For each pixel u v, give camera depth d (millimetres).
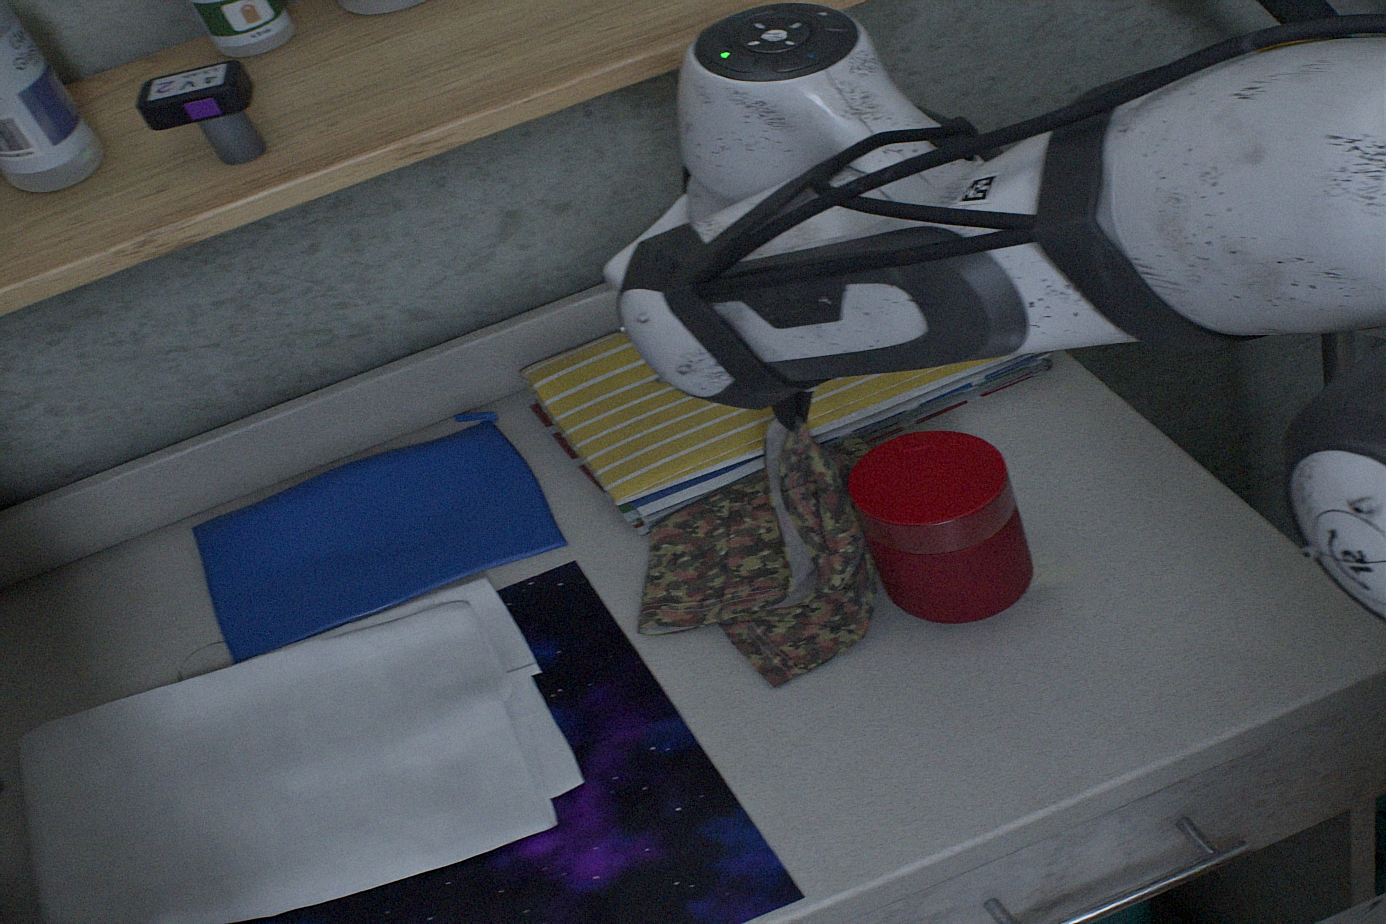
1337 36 1097
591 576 1277
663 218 944
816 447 1146
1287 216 523
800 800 1092
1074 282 606
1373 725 1166
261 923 1106
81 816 1186
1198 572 1159
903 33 1386
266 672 1246
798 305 713
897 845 1052
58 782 1213
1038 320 639
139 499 1393
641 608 1227
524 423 1421
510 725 1173
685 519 1271
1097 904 1124
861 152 756
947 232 638
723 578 1225
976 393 1326
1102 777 1057
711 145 849
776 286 719
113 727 1241
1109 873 1176
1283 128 522
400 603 1297
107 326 1321
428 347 1435
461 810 1129
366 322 1398
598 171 1378
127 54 1185
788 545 1175
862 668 1160
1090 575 1177
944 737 1105
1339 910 1433
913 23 1383
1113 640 1133
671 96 1354
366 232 1344
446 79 1068
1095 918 1120
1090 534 1205
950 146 628
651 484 1286
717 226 801
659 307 791
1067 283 622
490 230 1380
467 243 1381
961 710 1117
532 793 1127
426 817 1129
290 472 1427
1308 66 531
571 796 1131
